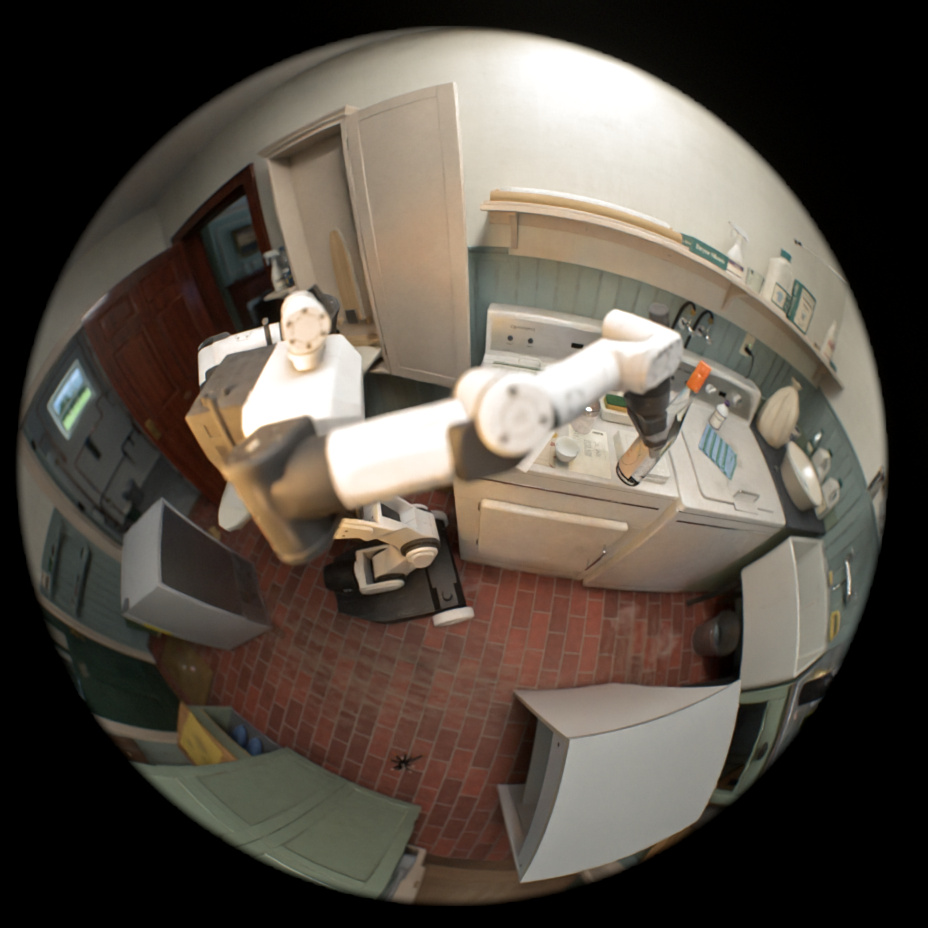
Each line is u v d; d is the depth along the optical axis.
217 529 1.610
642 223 0.426
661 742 0.256
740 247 0.300
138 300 0.607
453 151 0.396
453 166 0.440
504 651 1.146
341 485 0.252
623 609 1.185
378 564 1.122
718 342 0.708
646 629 1.086
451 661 1.130
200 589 0.785
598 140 0.313
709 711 0.252
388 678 1.076
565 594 1.292
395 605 1.169
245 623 1.006
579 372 0.279
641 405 0.365
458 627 1.238
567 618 1.211
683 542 0.717
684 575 0.937
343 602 1.176
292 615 1.265
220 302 1.343
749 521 0.519
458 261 0.702
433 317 0.916
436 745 0.843
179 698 0.683
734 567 0.803
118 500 1.544
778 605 0.383
